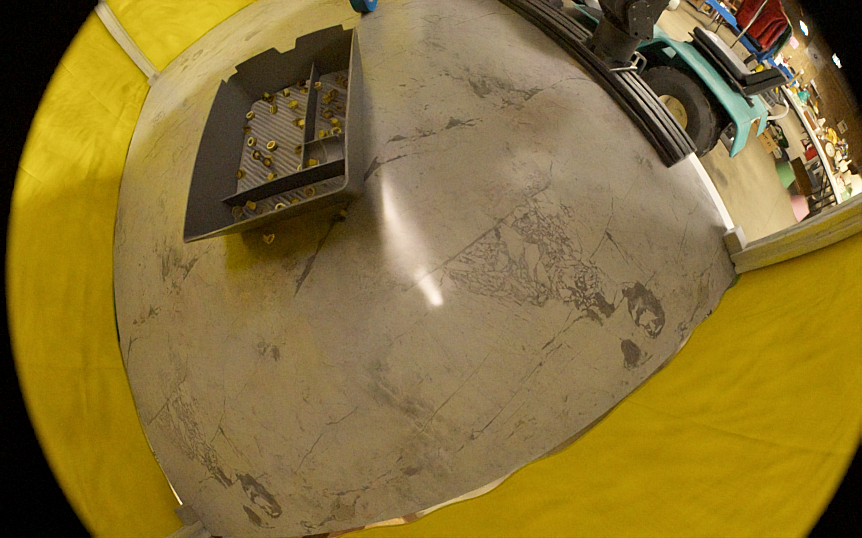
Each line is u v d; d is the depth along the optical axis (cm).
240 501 18.5
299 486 19.7
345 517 19.2
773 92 57.5
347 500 19.7
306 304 23.2
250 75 23.2
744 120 56.7
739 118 55.9
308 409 21.4
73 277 12.3
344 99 27.1
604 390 22.2
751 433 7.2
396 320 23.1
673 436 13.0
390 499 20.0
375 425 21.4
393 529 18.5
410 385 22.2
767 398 7.9
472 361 22.6
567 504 13.2
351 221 24.7
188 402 20.5
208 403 20.8
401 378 22.3
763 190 116.4
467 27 30.9
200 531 15.0
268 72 24.2
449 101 27.5
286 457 20.3
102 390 13.3
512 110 27.5
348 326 23.0
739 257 23.3
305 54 24.0
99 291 18.6
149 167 26.5
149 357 21.1
